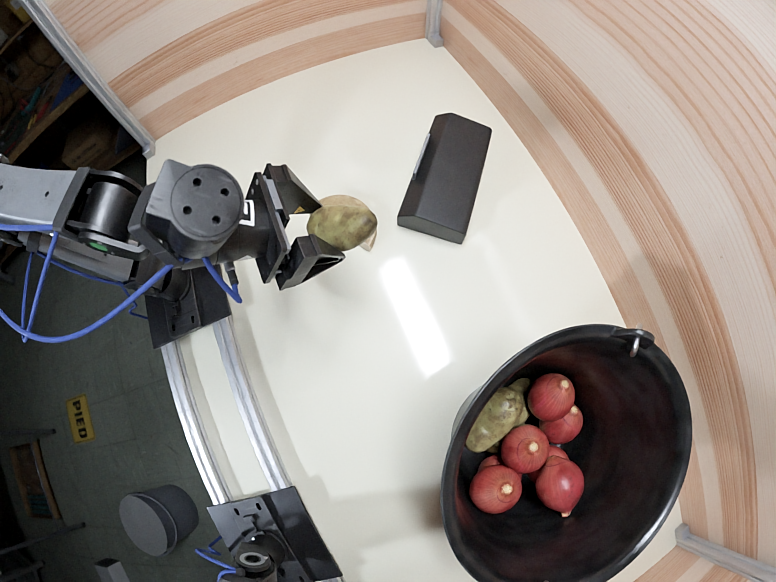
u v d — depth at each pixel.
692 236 0.339
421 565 0.440
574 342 0.298
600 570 0.224
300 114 0.684
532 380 0.519
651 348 0.284
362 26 0.667
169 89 0.575
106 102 0.469
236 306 0.565
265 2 0.499
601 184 0.490
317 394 0.526
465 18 0.598
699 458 0.386
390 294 0.572
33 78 0.786
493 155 0.652
